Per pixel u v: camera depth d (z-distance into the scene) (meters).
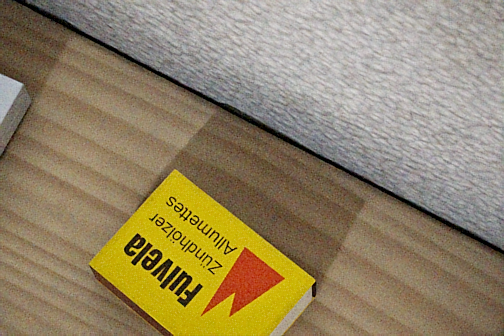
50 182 0.424
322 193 0.419
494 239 0.408
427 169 0.390
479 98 0.334
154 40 0.418
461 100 0.340
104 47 0.442
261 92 0.407
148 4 0.395
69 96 0.435
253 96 0.413
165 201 0.402
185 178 0.405
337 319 0.404
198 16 0.383
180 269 0.394
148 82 0.435
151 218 0.400
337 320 0.404
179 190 0.403
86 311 0.408
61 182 0.424
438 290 0.406
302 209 0.417
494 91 0.326
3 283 0.412
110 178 0.424
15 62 0.440
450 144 0.366
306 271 0.410
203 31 0.391
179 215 0.400
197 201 0.402
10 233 0.418
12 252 0.416
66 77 0.437
